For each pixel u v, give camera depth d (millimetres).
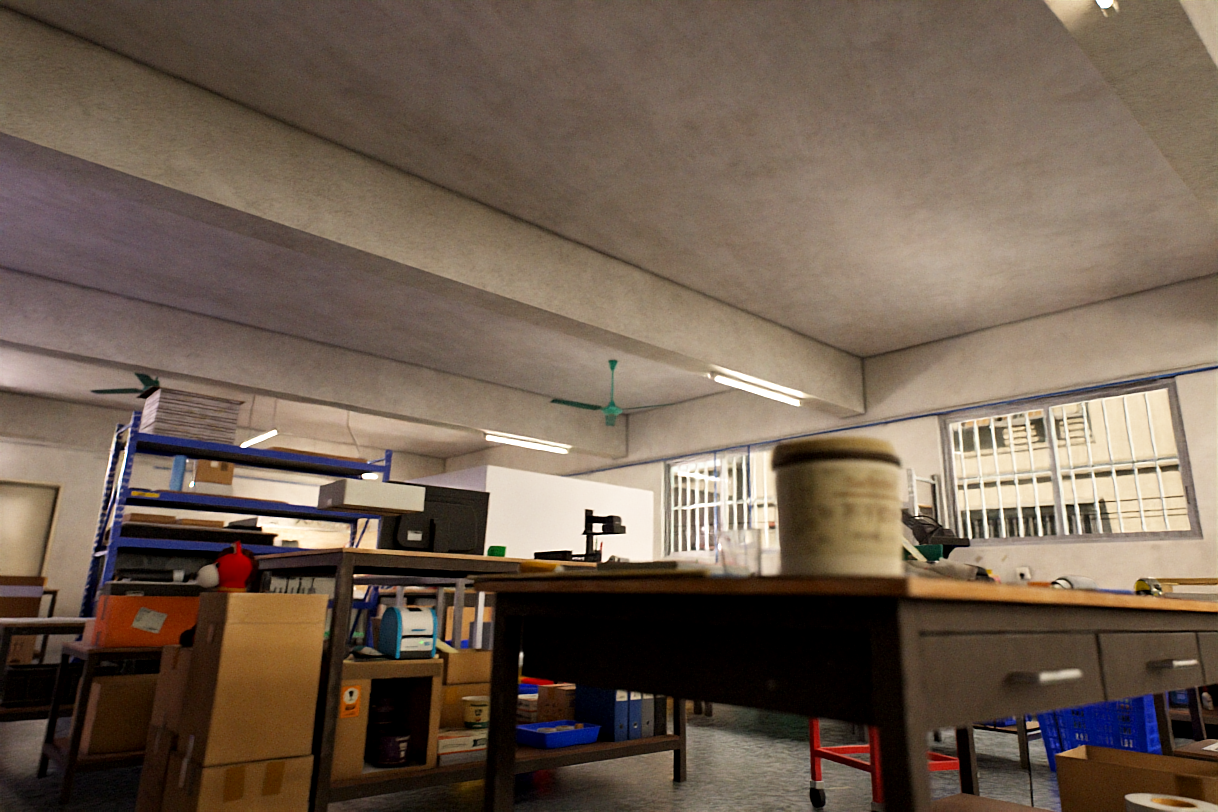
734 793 3072
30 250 5742
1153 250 5361
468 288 4776
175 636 3086
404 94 3864
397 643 2567
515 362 8137
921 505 6780
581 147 4274
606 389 9090
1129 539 5838
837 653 962
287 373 7351
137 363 6533
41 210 5140
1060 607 1178
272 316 6959
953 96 3798
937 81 3693
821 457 944
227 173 3868
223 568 2671
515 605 1413
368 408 7849
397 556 2576
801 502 954
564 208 4936
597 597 1251
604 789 3087
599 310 5426
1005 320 6682
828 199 4764
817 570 926
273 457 6206
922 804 830
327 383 7593
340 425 11289
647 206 4889
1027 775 3580
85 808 2716
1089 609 1256
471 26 3400
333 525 12469
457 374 8606
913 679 863
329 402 7641
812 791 2913
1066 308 6396
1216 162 3311
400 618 2599
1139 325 6003
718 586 1032
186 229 5347
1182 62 2721
